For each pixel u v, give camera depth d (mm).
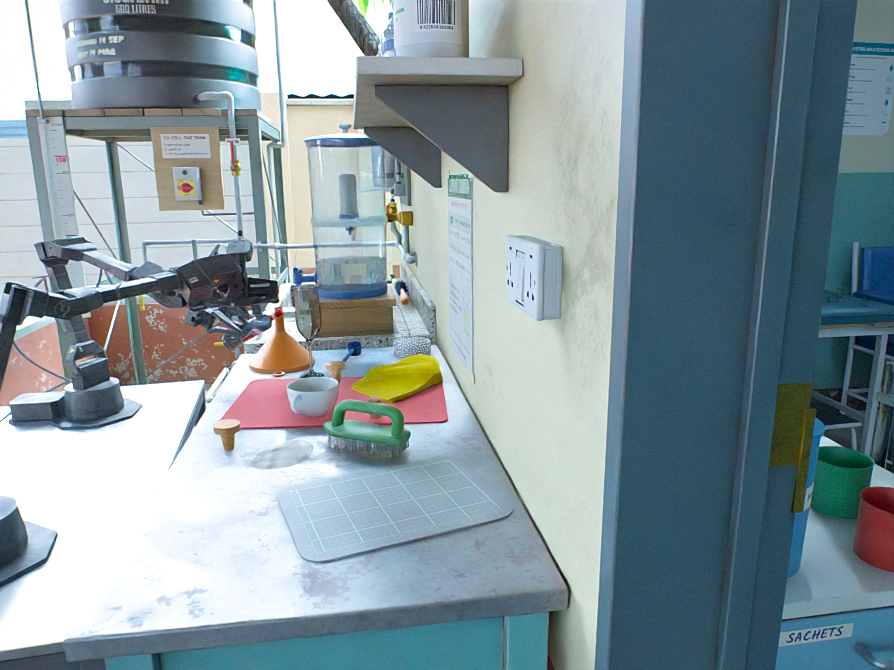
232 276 1217
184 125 2764
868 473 930
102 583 749
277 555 803
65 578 960
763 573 626
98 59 2731
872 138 3122
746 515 593
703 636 633
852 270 3151
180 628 673
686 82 506
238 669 713
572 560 728
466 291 1314
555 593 728
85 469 1331
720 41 502
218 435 1190
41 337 3280
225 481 1005
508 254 836
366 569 772
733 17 499
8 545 983
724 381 571
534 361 847
